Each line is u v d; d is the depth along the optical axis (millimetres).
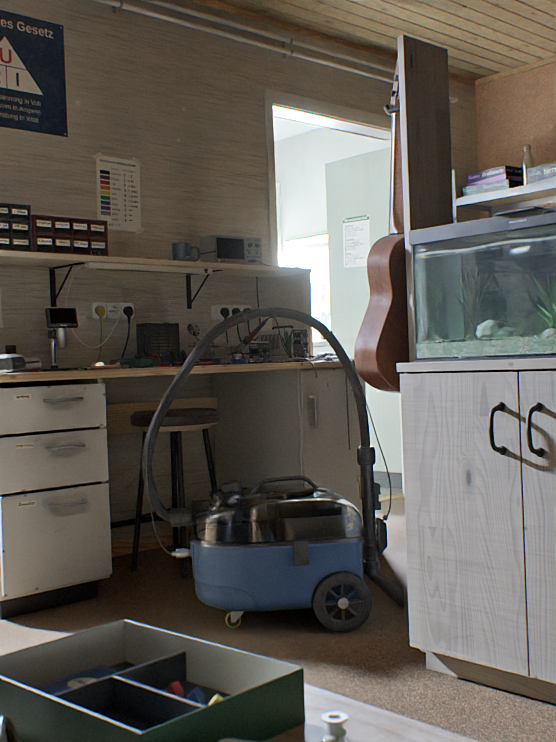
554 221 1923
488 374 2030
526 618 1980
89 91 3698
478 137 5503
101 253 3424
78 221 3393
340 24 4484
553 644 1934
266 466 3811
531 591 1968
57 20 3607
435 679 2168
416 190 2285
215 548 2581
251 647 2464
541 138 5195
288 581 2561
